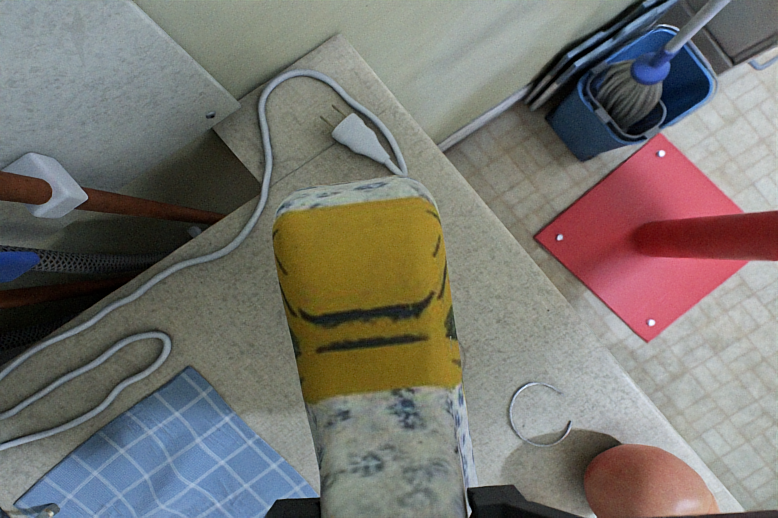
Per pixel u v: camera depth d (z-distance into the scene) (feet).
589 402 1.111
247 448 1.111
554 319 1.099
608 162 4.065
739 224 2.864
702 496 0.887
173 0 0.685
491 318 1.099
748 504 4.246
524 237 4.101
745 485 4.235
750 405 4.193
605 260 4.074
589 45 3.025
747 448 4.216
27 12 0.516
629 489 0.912
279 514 0.397
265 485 1.117
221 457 1.108
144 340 1.100
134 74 0.714
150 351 1.102
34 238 1.006
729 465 4.224
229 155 1.357
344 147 1.075
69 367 1.104
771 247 2.623
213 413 1.102
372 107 1.070
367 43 1.220
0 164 0.720
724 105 4.039
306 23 0.956
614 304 4.096
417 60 1.581
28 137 0.701
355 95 1.068
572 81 3.713
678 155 4.022
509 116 4.041
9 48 0.544
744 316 4.146
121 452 1.113
